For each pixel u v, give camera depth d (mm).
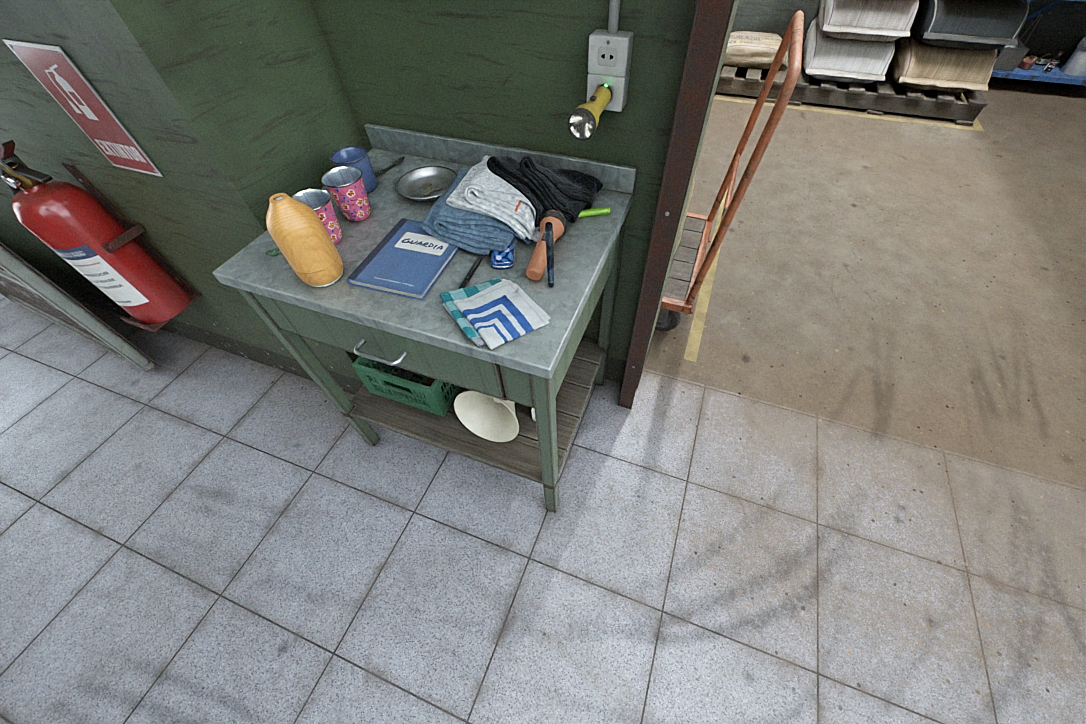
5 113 968
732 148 2701
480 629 1127
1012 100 3051
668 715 1012
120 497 1370
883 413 1503
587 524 1288
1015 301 1826
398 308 767
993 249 2041
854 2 2662
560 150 980
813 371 1621
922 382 1580
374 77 1004
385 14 886
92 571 1235
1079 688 1028
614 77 792
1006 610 1130
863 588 1168
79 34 707
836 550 1229
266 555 1252
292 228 701
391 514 1319
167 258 1257
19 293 1699
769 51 3033
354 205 898
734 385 1589
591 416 1519
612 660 1080
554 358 690
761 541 1249
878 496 1323
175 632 1137
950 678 1044
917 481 1350
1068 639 1088
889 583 1174
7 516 1339
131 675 1081
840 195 2350
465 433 1237
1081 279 1902
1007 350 1664
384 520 1308
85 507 1352
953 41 2615
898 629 1109
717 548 1239
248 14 814
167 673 1082
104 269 1118
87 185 1082
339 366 1431
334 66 1016
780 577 1189
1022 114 2912
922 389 1561
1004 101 3044
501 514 1312
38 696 1059
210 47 771
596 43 760
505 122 975
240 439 1491
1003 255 2013
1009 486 1334
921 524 1269
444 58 913
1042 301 1823
